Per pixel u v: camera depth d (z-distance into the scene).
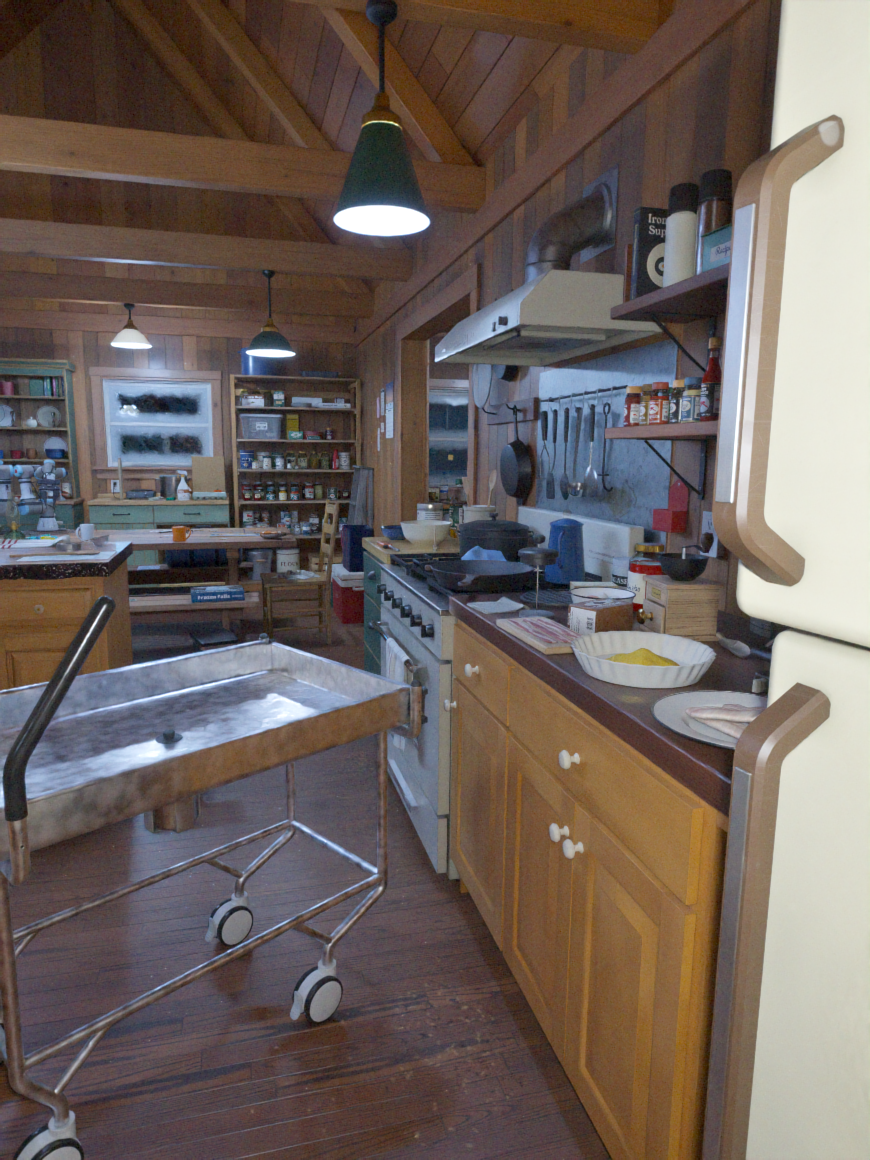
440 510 3.499
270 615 5.009
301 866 2.394
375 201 1.950
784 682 0.538
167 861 2.416
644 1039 1.161
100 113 6.582
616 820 1.215
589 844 1.314
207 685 1.977
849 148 0.428
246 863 2.409
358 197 1.965
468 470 3.958
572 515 2.649
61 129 3.131
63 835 1.184
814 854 0.520
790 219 0.467
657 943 1.120
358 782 3.012
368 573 3.434
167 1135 1.447
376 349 6.429
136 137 3.204
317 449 7.522
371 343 6.648
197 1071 1.597
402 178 1.980
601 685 1.295
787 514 0.481
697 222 1.762
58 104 6.492
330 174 3.424
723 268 1.531
